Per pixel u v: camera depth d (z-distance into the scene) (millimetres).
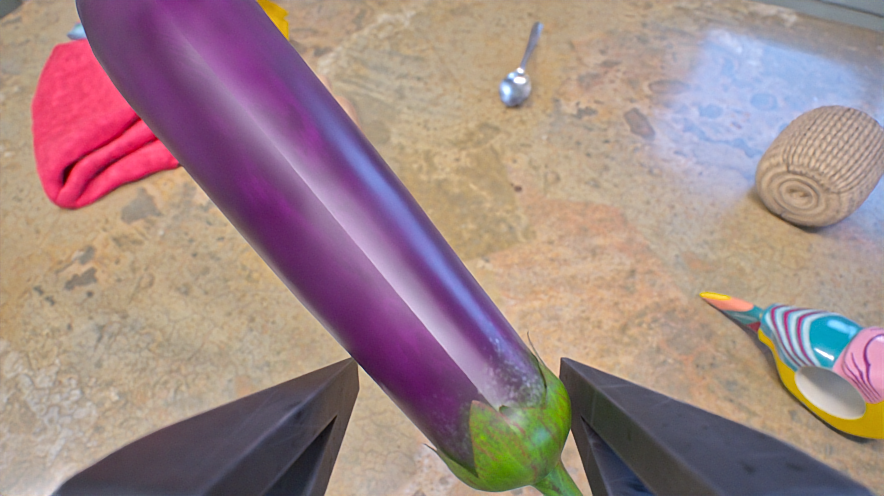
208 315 415
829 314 333
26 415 379
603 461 115
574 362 134
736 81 522
